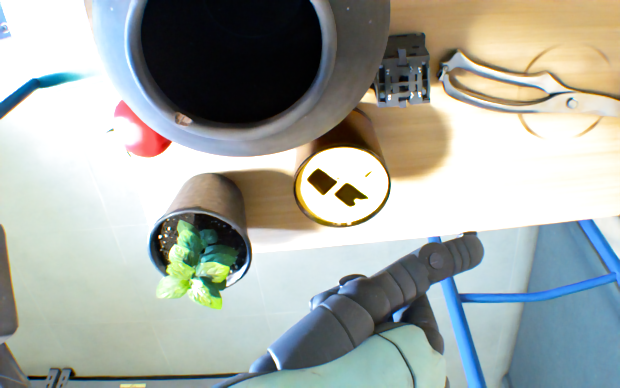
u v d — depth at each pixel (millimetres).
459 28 476
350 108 371
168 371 1899
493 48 486
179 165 553
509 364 1921
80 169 1407
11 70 1236
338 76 336
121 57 325
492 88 510
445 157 553
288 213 590
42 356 1865
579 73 500
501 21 471
